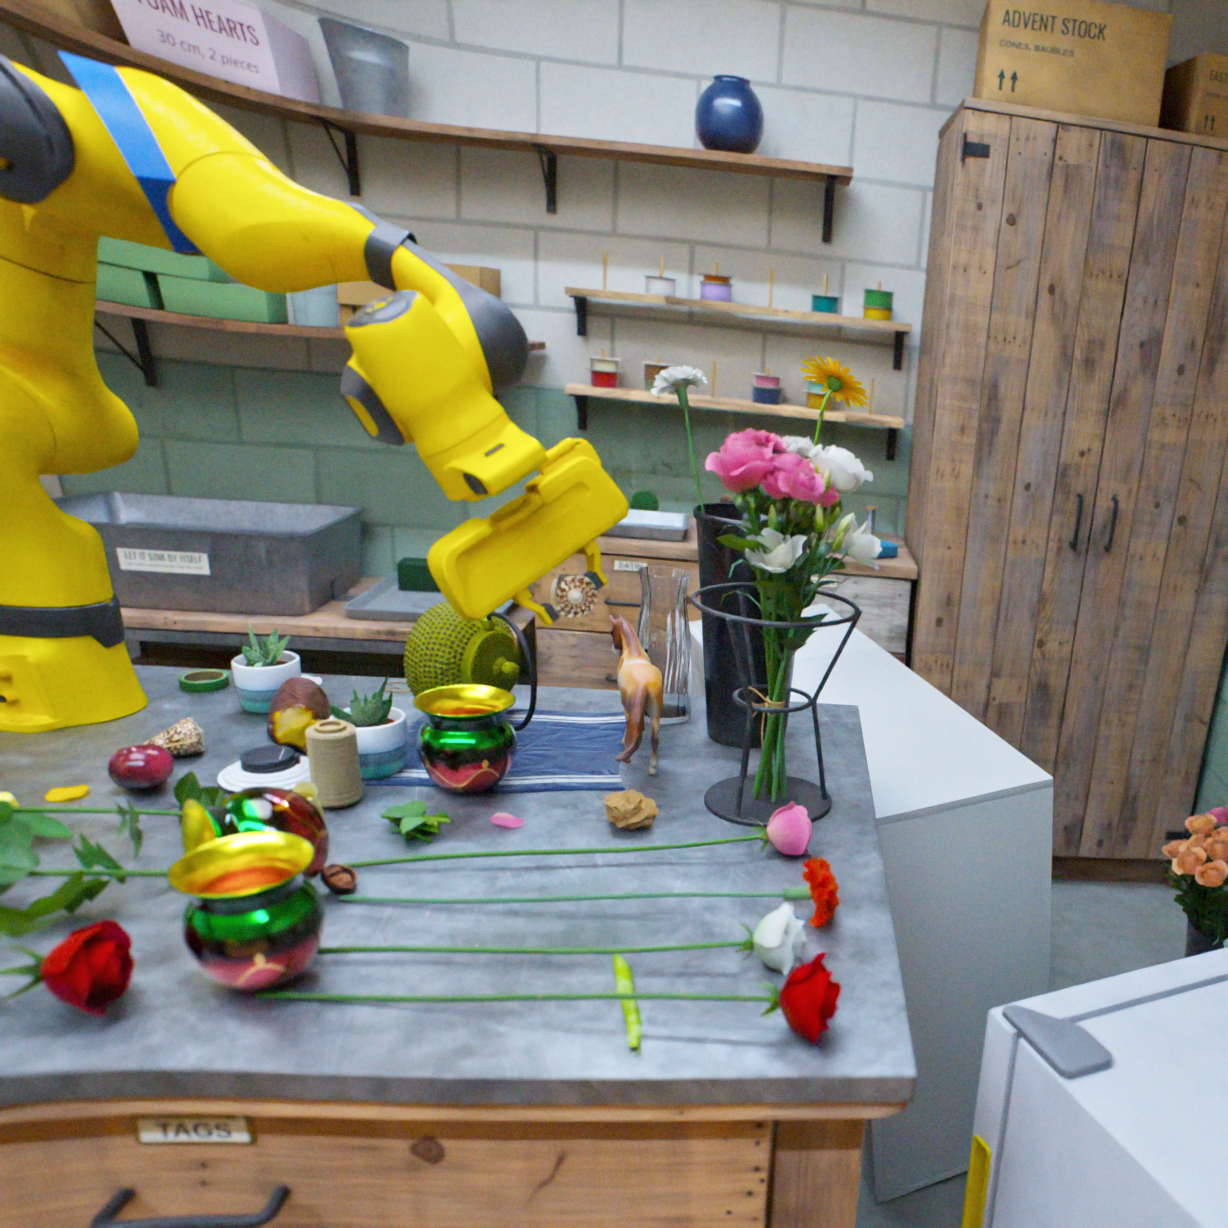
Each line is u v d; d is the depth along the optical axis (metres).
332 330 2.534
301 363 2.781
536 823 1.173
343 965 0.891
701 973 0.942
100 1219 0.774
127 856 1.005
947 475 2.665
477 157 2.668
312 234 1.020
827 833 1.230
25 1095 0.738
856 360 2.999
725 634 1.379
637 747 1.271
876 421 2.920
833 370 1.328
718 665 1.402
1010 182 2.441
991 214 2.460
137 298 2.506
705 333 2.915
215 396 2.776
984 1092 1.043
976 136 2.393
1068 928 2.942
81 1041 0.763
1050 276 2.529
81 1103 0.751
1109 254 2.530
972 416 2.622
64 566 1.227
